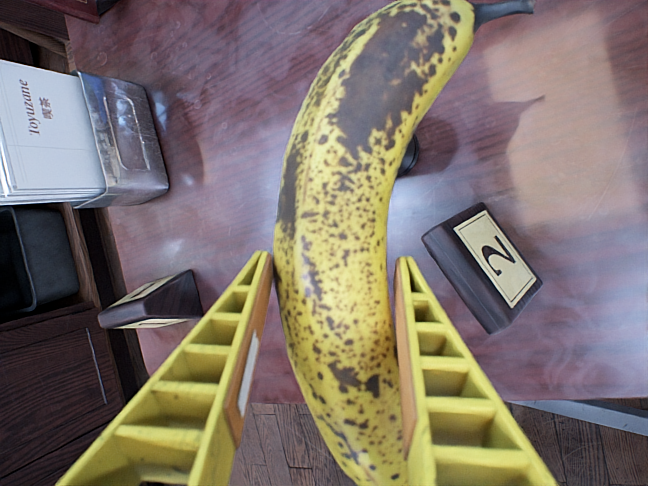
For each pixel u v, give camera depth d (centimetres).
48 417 112.5
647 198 22.2
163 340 40.8
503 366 26.7
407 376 10.7
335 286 13.1
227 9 32.7
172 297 35.3
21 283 148.9
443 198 27.1
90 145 32.5
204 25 33.8
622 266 23.1
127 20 37.6
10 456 103.3
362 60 13.6
